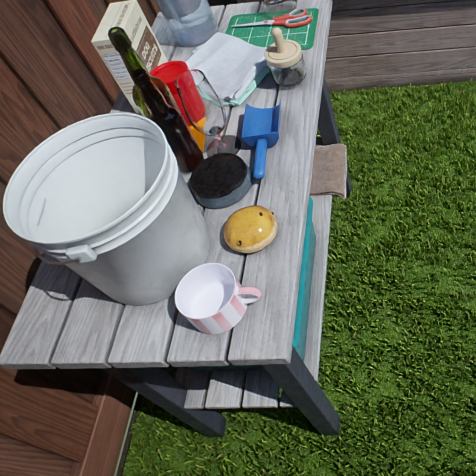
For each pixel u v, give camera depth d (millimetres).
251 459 1399
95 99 1485
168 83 1033
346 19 2021
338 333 1606
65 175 842
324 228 1516
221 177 983
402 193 1922
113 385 1434
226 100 1156
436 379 1491
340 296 1684
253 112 1113
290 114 1123
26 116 1209
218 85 1192
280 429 1442
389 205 1889
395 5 1976
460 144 2046
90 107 1435
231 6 1419
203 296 860
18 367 830
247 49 1264
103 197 913
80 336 838
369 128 2136
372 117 2186
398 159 1992
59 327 852
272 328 818
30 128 1220
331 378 1520
